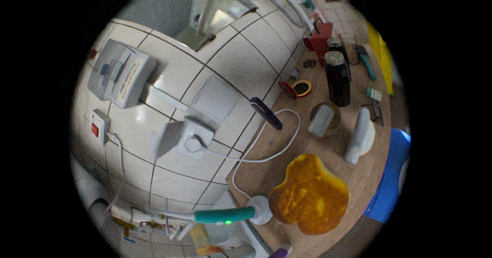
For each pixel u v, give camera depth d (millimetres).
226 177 345
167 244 209
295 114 247
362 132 53
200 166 288
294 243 92
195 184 301
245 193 248
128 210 161
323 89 195
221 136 288
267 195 206
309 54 272
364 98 89
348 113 126
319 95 202
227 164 335
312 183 113
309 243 72
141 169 190
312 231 68
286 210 126
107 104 83
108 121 93
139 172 187
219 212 124
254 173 267
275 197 156
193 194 312
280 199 147
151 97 161
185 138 198
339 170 113
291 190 139
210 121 257
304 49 306
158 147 114
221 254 115
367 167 63
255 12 161
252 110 305
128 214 158
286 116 268
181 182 273
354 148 65
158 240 194
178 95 194
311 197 103
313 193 103
